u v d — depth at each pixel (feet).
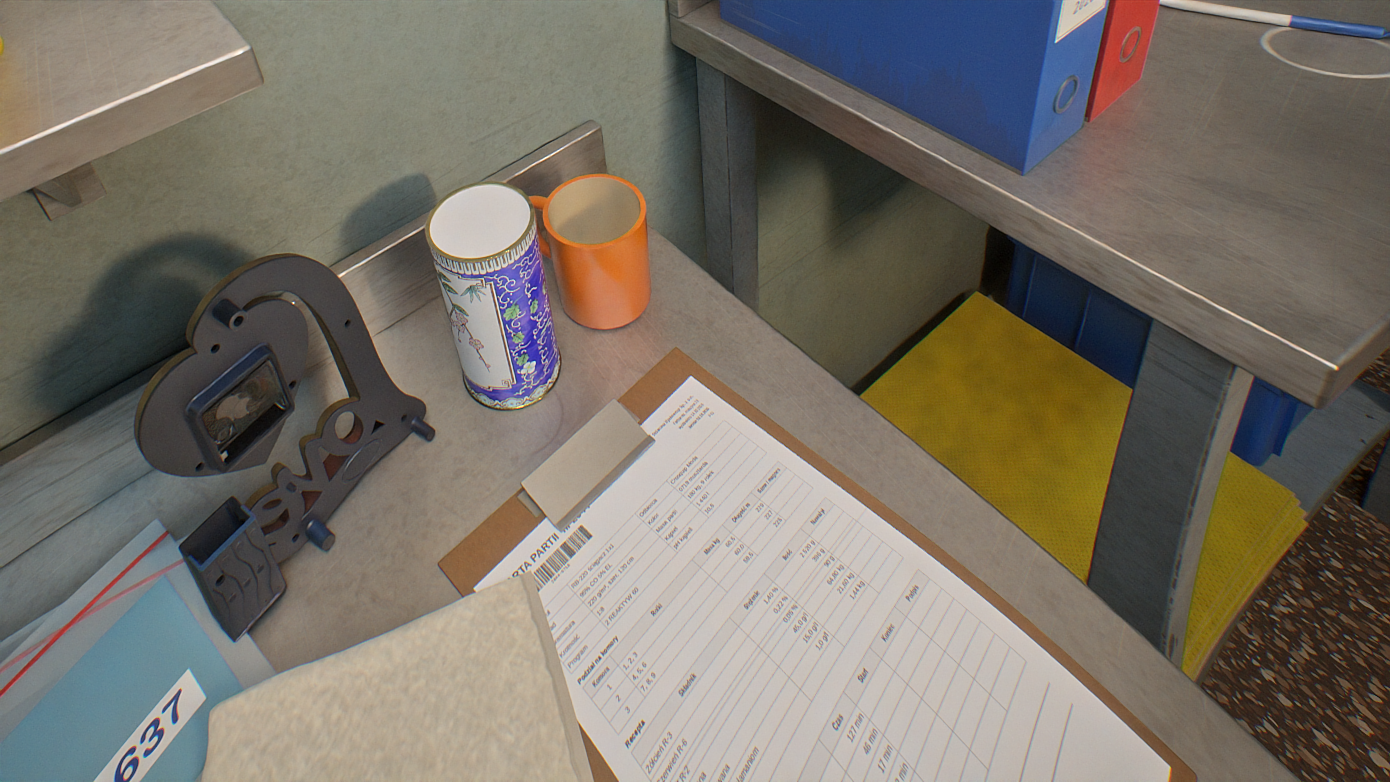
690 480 2.004
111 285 2.031
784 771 1.571
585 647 1.745
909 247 4.426
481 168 2.567
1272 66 2.220
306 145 2.199
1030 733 1.599
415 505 2.045
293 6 2.046
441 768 1.623
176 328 2.170
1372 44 2.257
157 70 1.274
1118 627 1.714
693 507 1.951
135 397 2.098
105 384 2.112
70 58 1.335
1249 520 3.881
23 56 1.358
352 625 1.843
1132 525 2.108
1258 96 2.134
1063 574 1.776
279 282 1.775
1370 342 1.622
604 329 2.395
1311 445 4.276
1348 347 1.604
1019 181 1.996
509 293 2.035
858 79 2.314
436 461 2.132
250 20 1.999
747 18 2.586
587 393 2.238
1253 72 2.208
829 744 1.592
